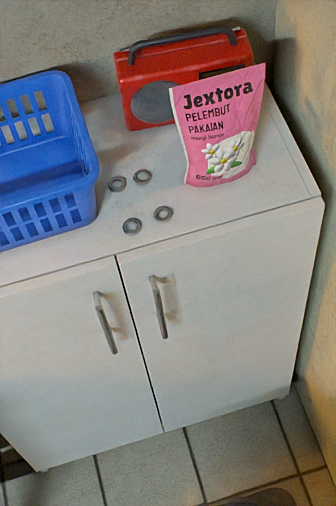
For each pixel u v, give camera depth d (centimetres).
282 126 115.8
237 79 94.9
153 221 107.9
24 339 115.8
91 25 109.7
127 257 105.1
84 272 104.3
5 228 101.5
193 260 109.9
